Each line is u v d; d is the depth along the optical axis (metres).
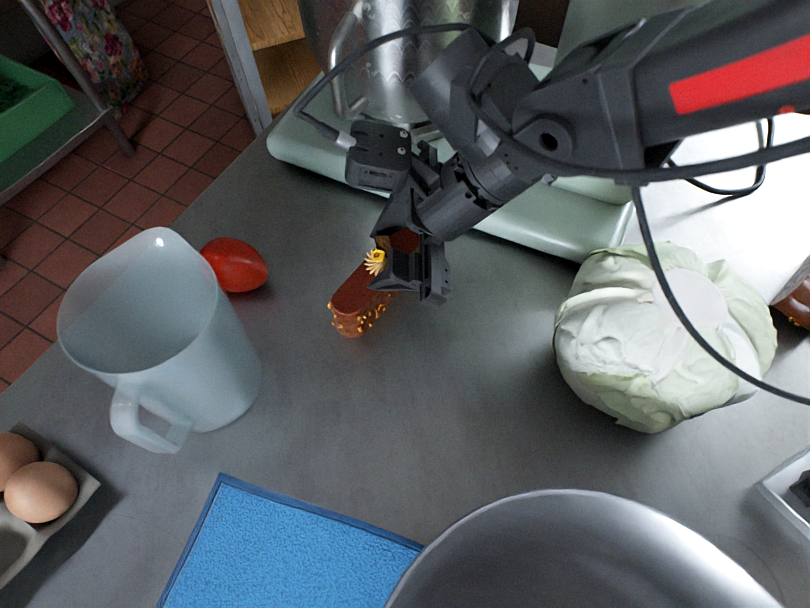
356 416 0.500
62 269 1.700
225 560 0.438
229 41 1.434
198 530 0.449
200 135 1.991
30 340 1.575
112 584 0.436
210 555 0.439
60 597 0.434
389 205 0.505
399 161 0.389
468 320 0.548
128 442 0.494
